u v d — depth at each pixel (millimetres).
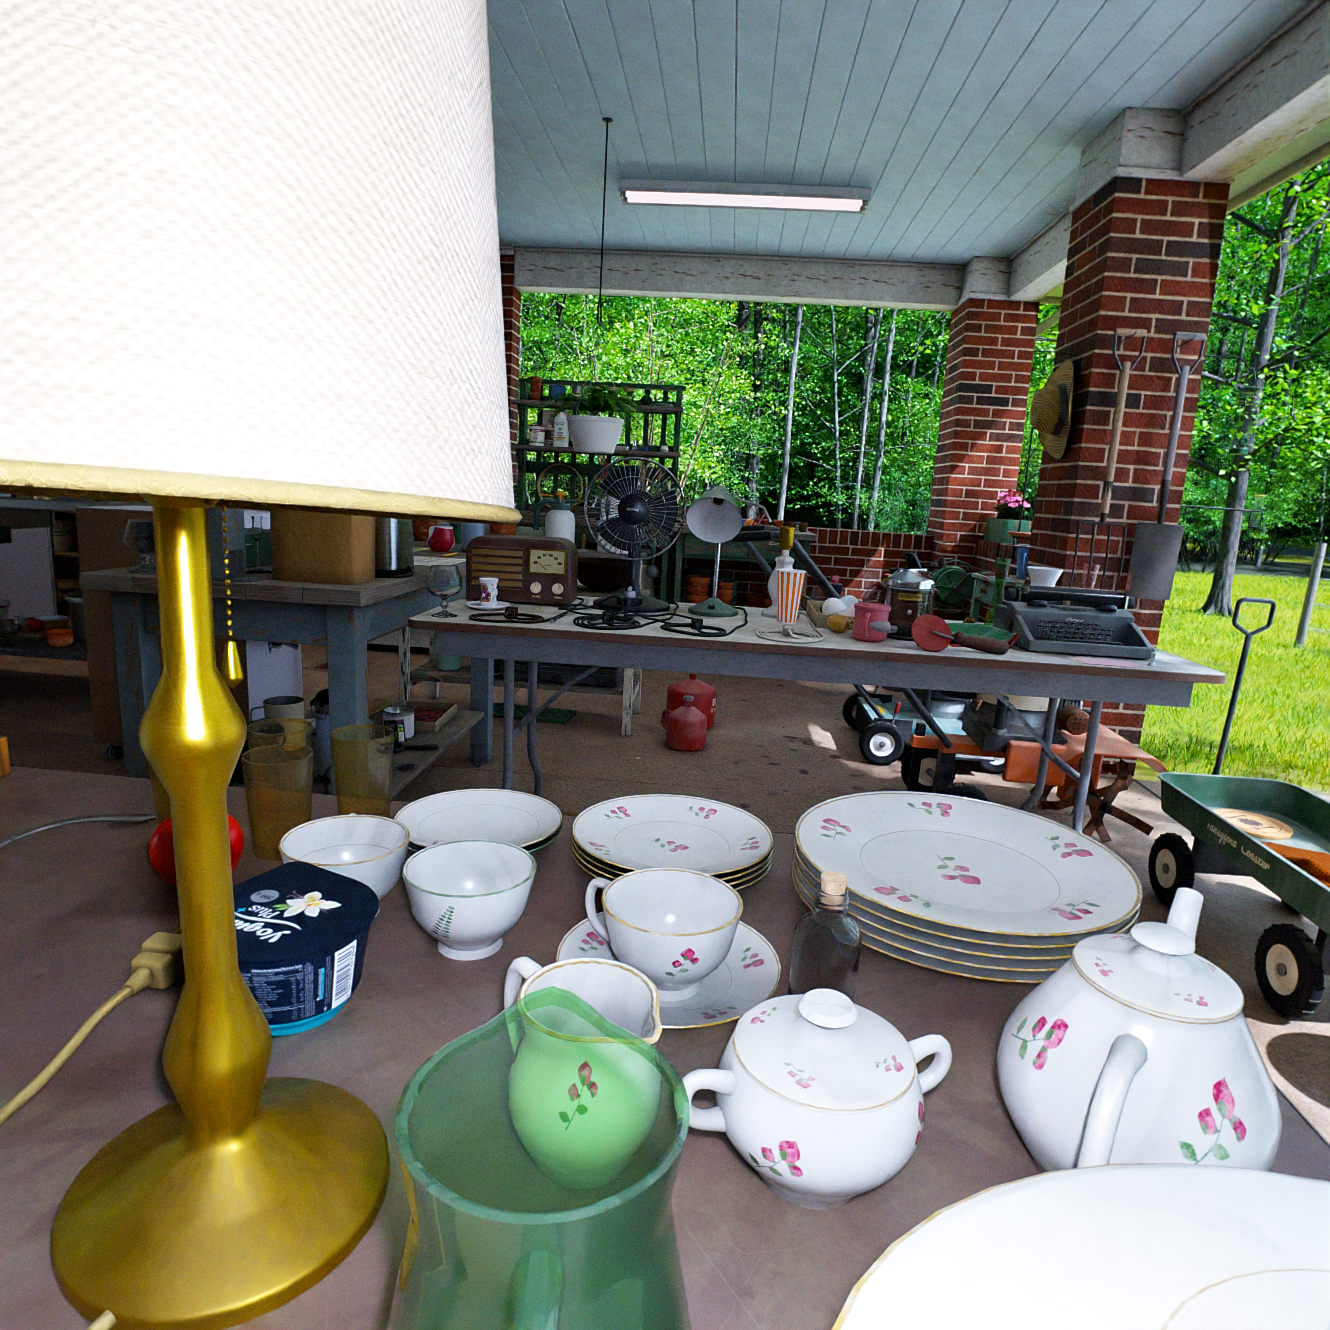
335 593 1885
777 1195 379
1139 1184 231
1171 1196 225
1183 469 3186
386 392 220
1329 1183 236
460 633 1916
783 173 3828
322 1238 330
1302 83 2292
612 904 539
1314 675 7042
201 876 319
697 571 5260
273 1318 306
